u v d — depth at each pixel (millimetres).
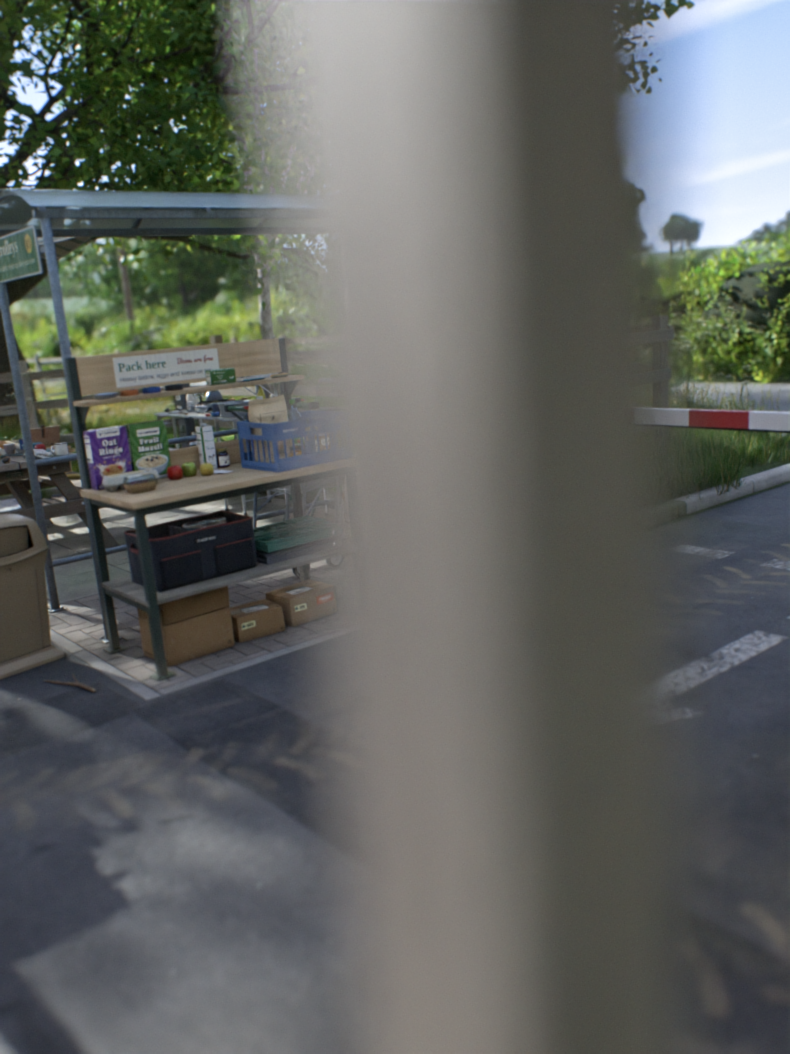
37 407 9459
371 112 266
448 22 237
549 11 252
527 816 289
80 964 2346
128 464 4498
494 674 275
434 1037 341
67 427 13179
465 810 299
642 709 321
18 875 2760
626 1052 342
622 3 270
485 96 242
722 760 3100
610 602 302
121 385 4508
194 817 3008
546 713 288
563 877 304
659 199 292
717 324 15403
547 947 304
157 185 9245
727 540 5779
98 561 4554
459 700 290
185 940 2406
